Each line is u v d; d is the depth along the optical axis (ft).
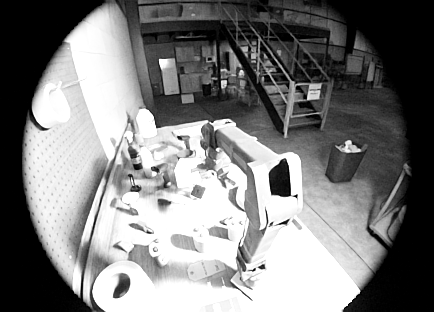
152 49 24.674
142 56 10.771
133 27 9.720
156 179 3.263
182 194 2.869
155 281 1.700
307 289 1.540
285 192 0.924
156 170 2.776
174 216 2.475
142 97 11.889
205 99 22.741
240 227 1.956
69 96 1.879
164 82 25.563
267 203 0.843
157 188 3.033
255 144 1.060
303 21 21.338
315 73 36.003
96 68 3.229
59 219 1.309
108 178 2.944
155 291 1.610
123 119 5.021
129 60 8.385
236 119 15.040
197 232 1.926
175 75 25.572
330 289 1.497
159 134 5.212
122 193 2.952
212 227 2.285
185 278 1.728
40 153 1.227
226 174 3.174
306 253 1.877
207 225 2.316
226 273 1.760
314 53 33.362
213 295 1.569
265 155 0.931
